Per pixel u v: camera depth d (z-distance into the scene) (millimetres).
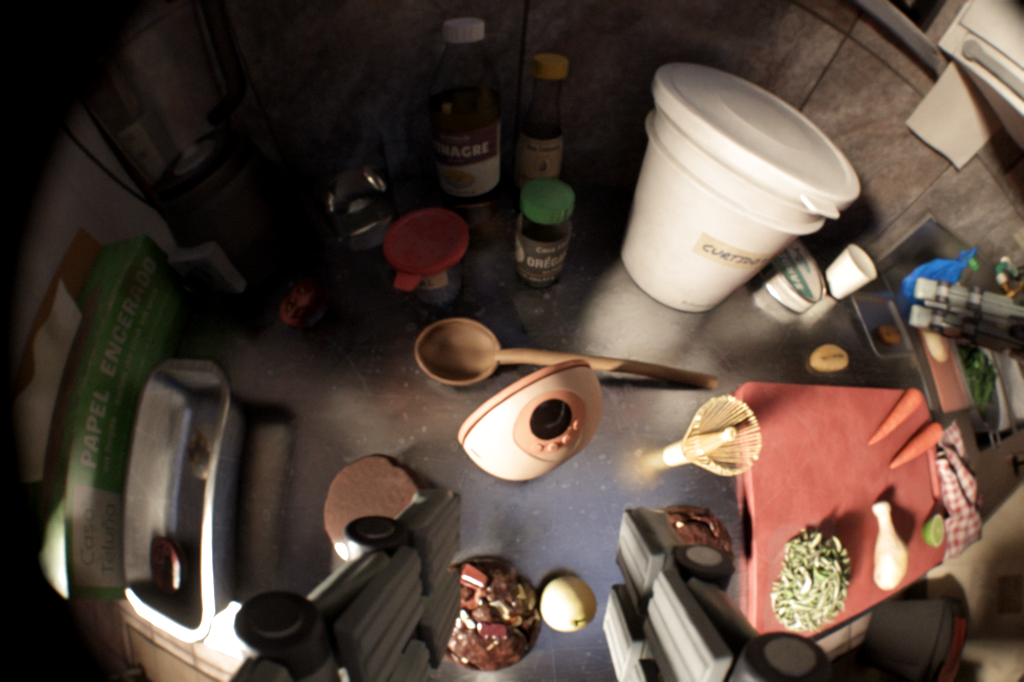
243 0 127
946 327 200
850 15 183
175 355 258
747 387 355
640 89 326
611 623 87
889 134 310
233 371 273
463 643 199
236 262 261
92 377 127
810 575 248
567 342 355
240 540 211
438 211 301
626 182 463
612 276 399
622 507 297
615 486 304
